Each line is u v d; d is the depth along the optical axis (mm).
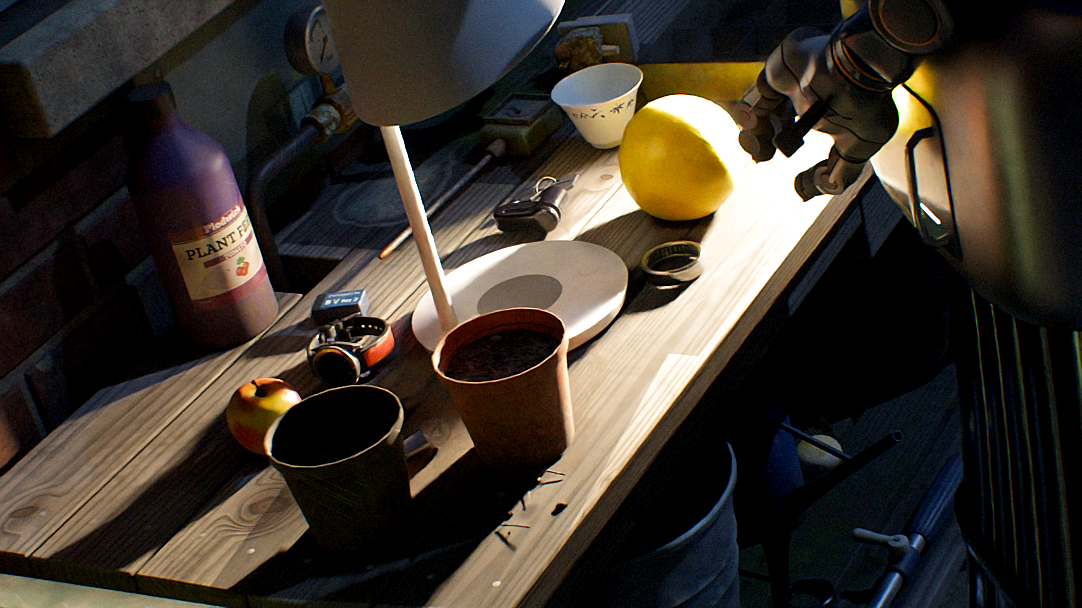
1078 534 1778
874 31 1529
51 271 1907
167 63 1981
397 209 2105
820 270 2005
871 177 2088
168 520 1723
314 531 1630
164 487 1766
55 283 1912
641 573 2051
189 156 1869
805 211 1912
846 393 2628
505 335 1696
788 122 1700
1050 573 1792
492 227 2026
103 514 1753
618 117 2079
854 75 1567
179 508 1734
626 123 2093
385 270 2001
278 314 1976
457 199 2093
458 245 2016
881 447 2268
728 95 2133
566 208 2024
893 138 1696
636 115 1931
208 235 1889
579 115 2077
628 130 1923
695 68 2133
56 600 1440
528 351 1668
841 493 2484
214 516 1712
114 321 1974
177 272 1907
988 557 1913
